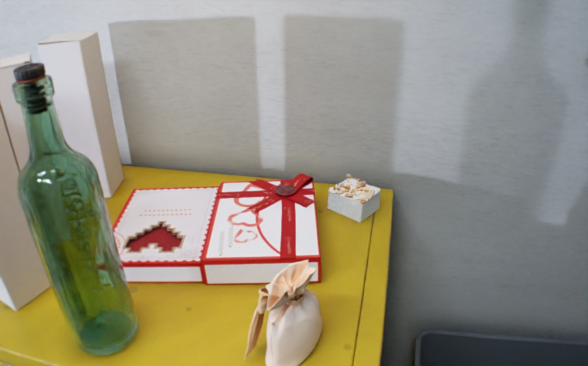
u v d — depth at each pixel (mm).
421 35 639
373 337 483
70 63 637
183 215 640
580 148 661
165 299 540
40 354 457
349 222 678
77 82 652
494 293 831
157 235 612
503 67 633
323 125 742
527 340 826
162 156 840
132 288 556
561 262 767
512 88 644
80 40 624
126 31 733
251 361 458
